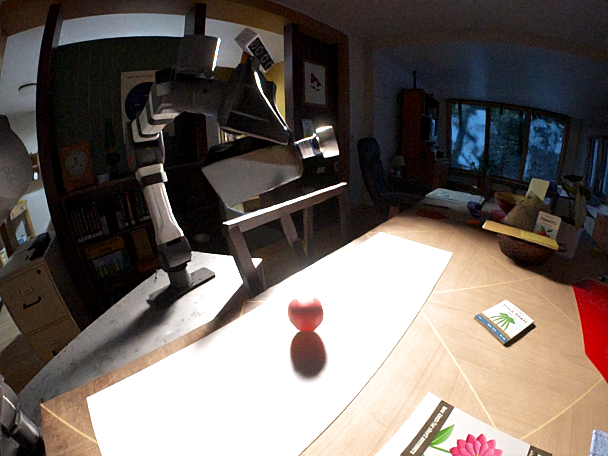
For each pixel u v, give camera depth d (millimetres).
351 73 2452
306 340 364
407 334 365
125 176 1215
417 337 356
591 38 610
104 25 1002
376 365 311
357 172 3057
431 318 395
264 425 227
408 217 920
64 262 973
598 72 894
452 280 502
